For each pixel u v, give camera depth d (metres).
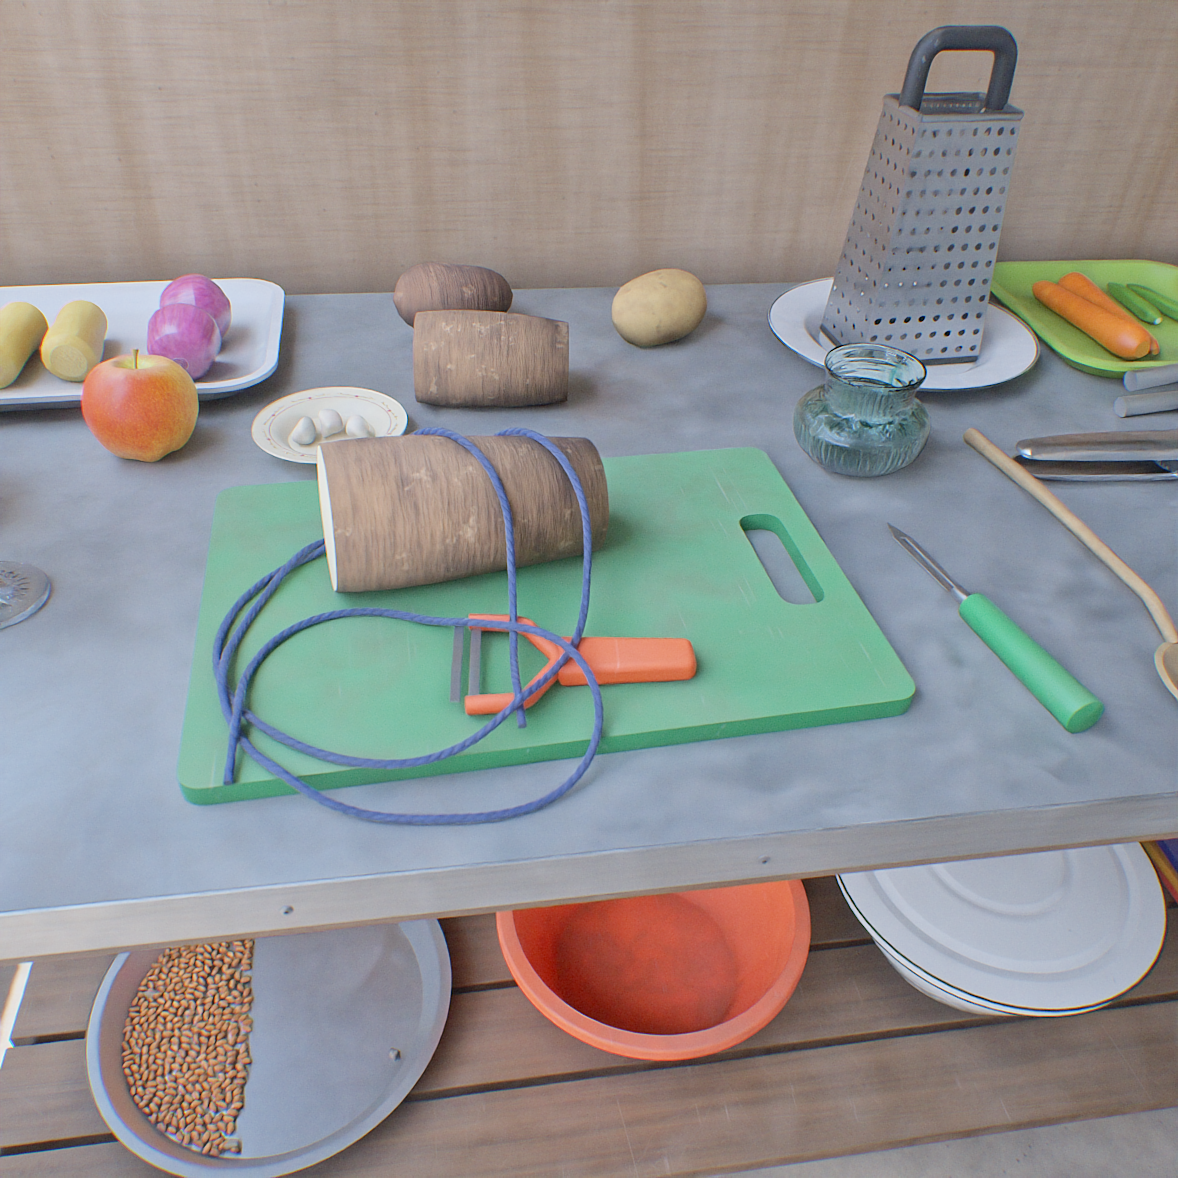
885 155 0.770
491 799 0.473
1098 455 0.693
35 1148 0.968
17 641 0.546
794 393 0.800
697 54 0.862
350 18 0.808
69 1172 0.943
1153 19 0.900
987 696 0.539
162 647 0.546
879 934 1.022
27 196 0.853
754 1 0.844
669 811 0.471
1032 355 0.824
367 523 0.525
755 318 0.910
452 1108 1.000
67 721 0.502
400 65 0.834
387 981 1.099
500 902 0.462
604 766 0.491
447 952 1.098
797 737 0.511
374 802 0.470
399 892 0.447
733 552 0.612
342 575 0.536
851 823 0.470
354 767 0.470
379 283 0.942
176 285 0.793
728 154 0.917
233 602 0.559
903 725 0.520
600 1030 0.941
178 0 0.784
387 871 0.441
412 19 0.815
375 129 0.861
